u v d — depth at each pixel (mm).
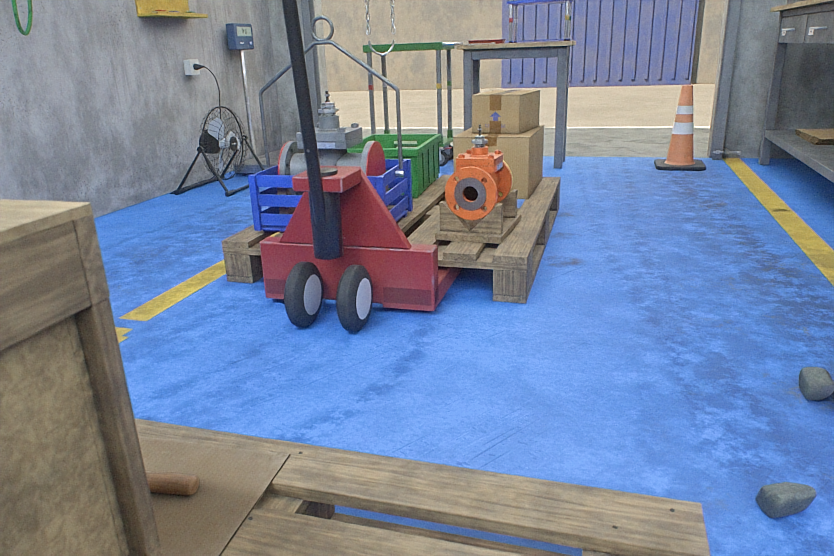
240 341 1720
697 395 1374
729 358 1525
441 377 1491
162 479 892
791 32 3270
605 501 855
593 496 865
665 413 1313
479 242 1994
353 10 11410
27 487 491
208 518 845
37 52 2749
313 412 1367
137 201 3393
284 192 2166
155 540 610
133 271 2320
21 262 449
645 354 1561
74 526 538
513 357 1572
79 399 535
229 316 1887
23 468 486
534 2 3678
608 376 1466
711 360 1519
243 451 987
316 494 903
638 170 3740
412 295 1810
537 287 2015
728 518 1021
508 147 2475
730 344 1594
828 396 1350
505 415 1328
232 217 3034
